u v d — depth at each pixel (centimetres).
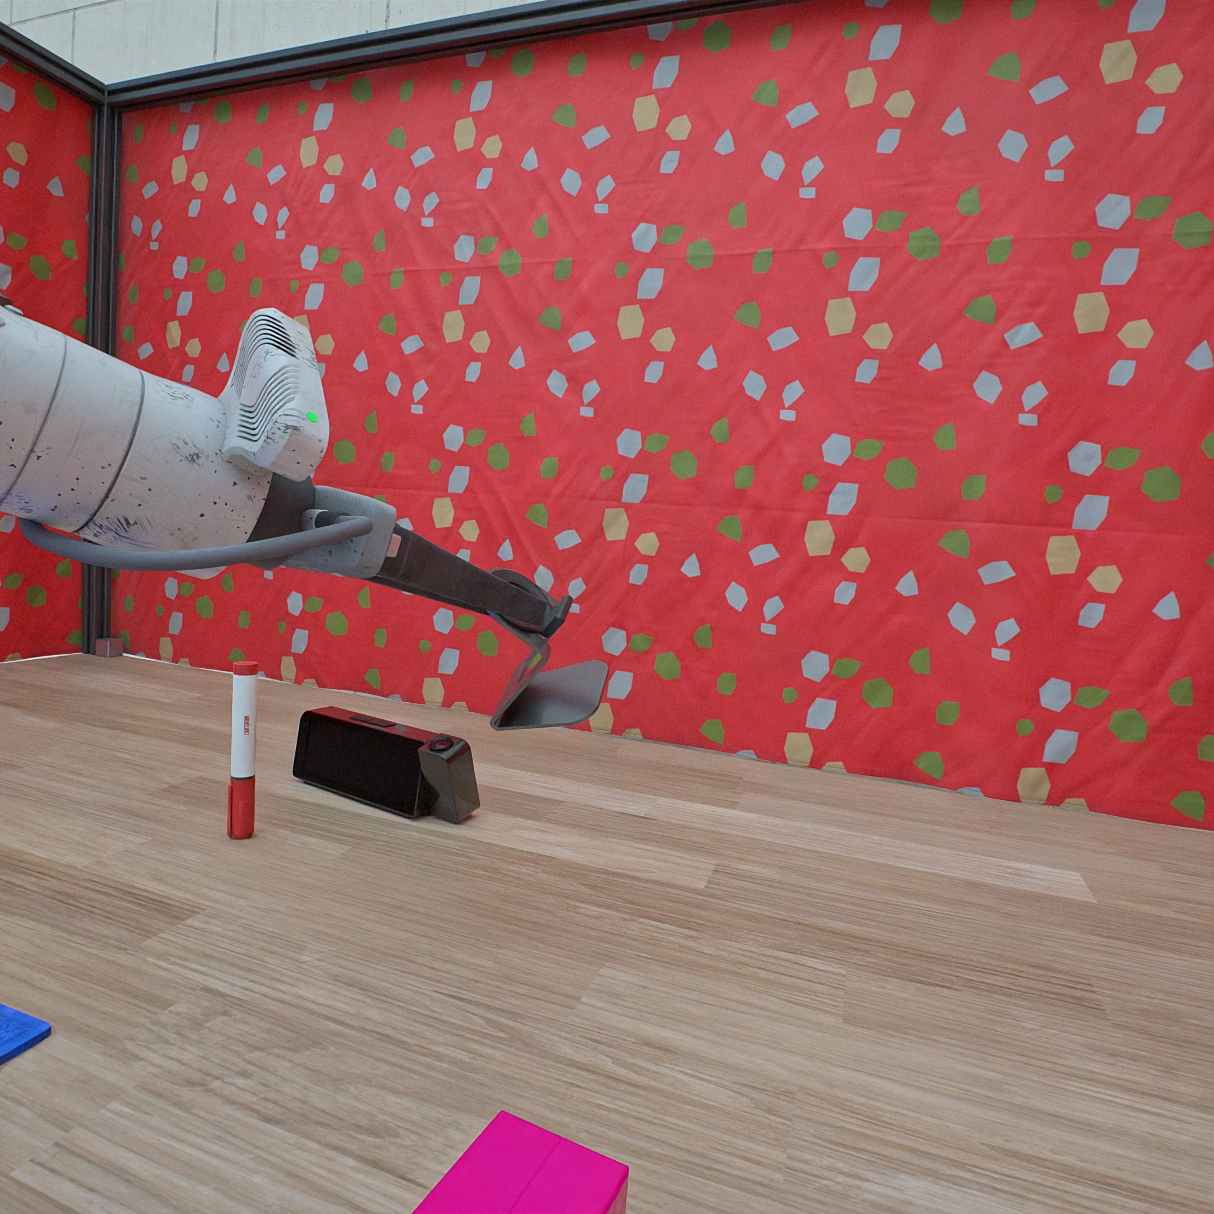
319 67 101.8
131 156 118.2
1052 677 79.8
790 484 87.7
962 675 82.9
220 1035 36.3
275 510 32.8
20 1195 26.9
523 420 98.0
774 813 72.7
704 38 88.1
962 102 79.7
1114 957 49.6
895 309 83.0
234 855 55.5
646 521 94.4
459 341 101.0
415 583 37.4
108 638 123.4
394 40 97.8
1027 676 80.2
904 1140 32.8
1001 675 81.0
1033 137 77.1
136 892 49.1
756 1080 36.0
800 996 43.1
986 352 80.1
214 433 29.9
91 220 116.7
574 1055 36.9
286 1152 29.8
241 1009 38.3
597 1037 38.3
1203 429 73.9
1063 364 77.5
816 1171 30.8
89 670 111.4
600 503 95.7
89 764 72.0
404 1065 35.3
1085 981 46.5
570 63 93.1
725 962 46.1
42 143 110.3
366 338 106.2
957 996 44.1
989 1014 42.5
